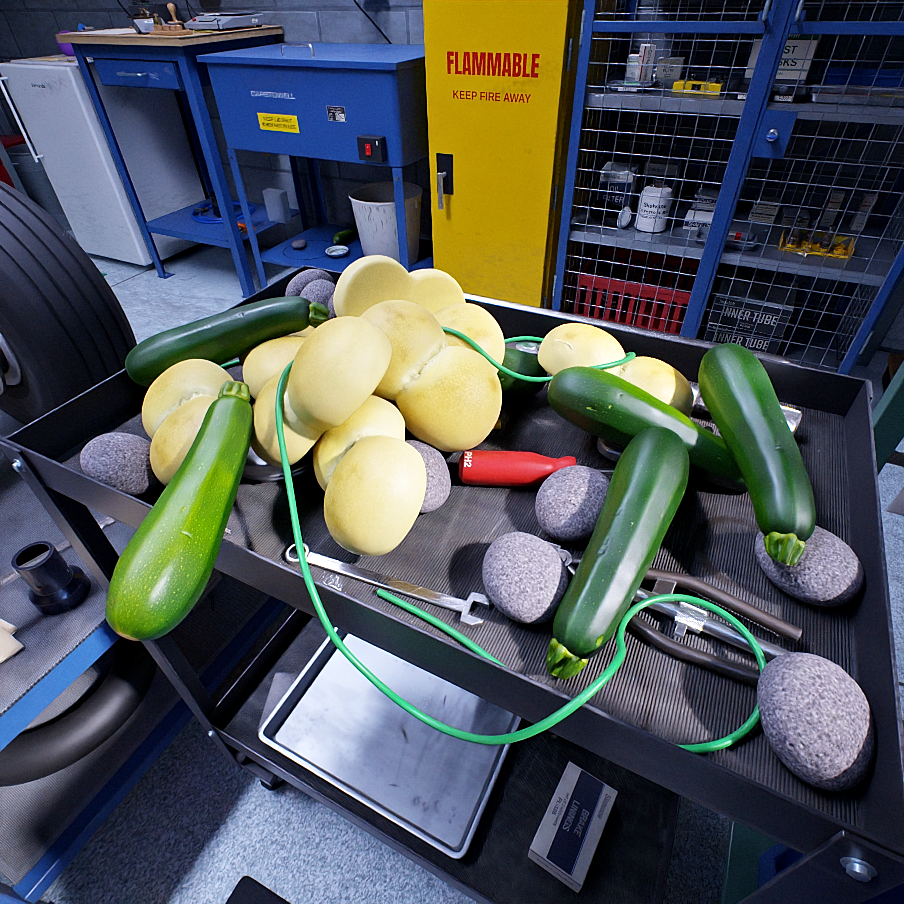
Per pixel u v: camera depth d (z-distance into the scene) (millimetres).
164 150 2619
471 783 778
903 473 1549
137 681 937
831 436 503
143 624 301
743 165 1390
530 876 699
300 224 2761
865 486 417
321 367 368
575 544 415
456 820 744
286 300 514
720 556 403
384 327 443
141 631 302
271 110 1860
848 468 469
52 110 2353
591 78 1672
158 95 2521
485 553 410
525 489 460
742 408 410
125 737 922
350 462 368
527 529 427
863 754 276
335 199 2577
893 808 255
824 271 1468
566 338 485
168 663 678
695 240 1599
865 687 318
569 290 2168
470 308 506
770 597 376
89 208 2630
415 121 1762
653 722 316
